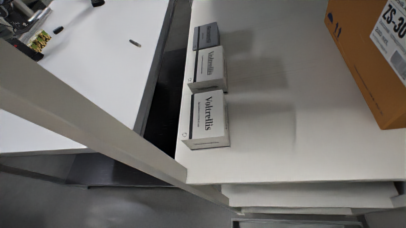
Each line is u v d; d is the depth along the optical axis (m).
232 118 0.402
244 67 0.467
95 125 0.176
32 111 0.135
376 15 0.279
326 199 0.653
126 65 0.701
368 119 0.324
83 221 1.375
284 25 0.502
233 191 0.752
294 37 0.470
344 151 0.310
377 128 0.313
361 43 0.325
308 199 0.668
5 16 1.069
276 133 0.358
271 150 0.344
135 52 0.729
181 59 1.650
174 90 1.478
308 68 0.412
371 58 0.305
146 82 0.620
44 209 1.527
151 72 0.657
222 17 0.602
